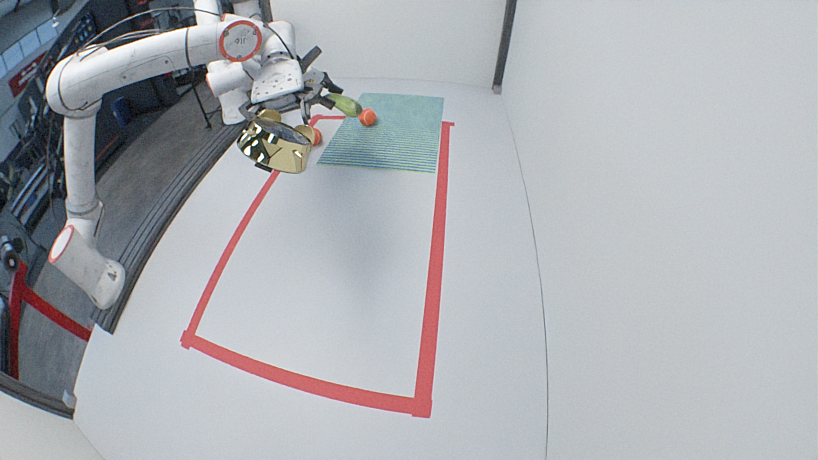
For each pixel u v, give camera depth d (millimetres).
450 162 831
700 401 120
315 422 388
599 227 367
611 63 314
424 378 451
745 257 111
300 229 655
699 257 167
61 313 571
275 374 436
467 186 764
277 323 502
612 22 287
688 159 185
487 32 1020
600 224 364
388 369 460
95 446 200
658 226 234
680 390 149
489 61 1131
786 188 69
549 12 541
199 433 330
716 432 86
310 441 364
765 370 65
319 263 597
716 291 139
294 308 526
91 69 182
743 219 116
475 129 963
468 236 654
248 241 626
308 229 656
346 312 528
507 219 692
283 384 425
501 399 423
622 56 282
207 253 596
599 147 374
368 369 458
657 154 236
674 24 161
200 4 480
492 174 802
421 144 885
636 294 259
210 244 615
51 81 128
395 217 686
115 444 235
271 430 367
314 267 590
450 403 422
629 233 290
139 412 313
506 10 893
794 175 60
